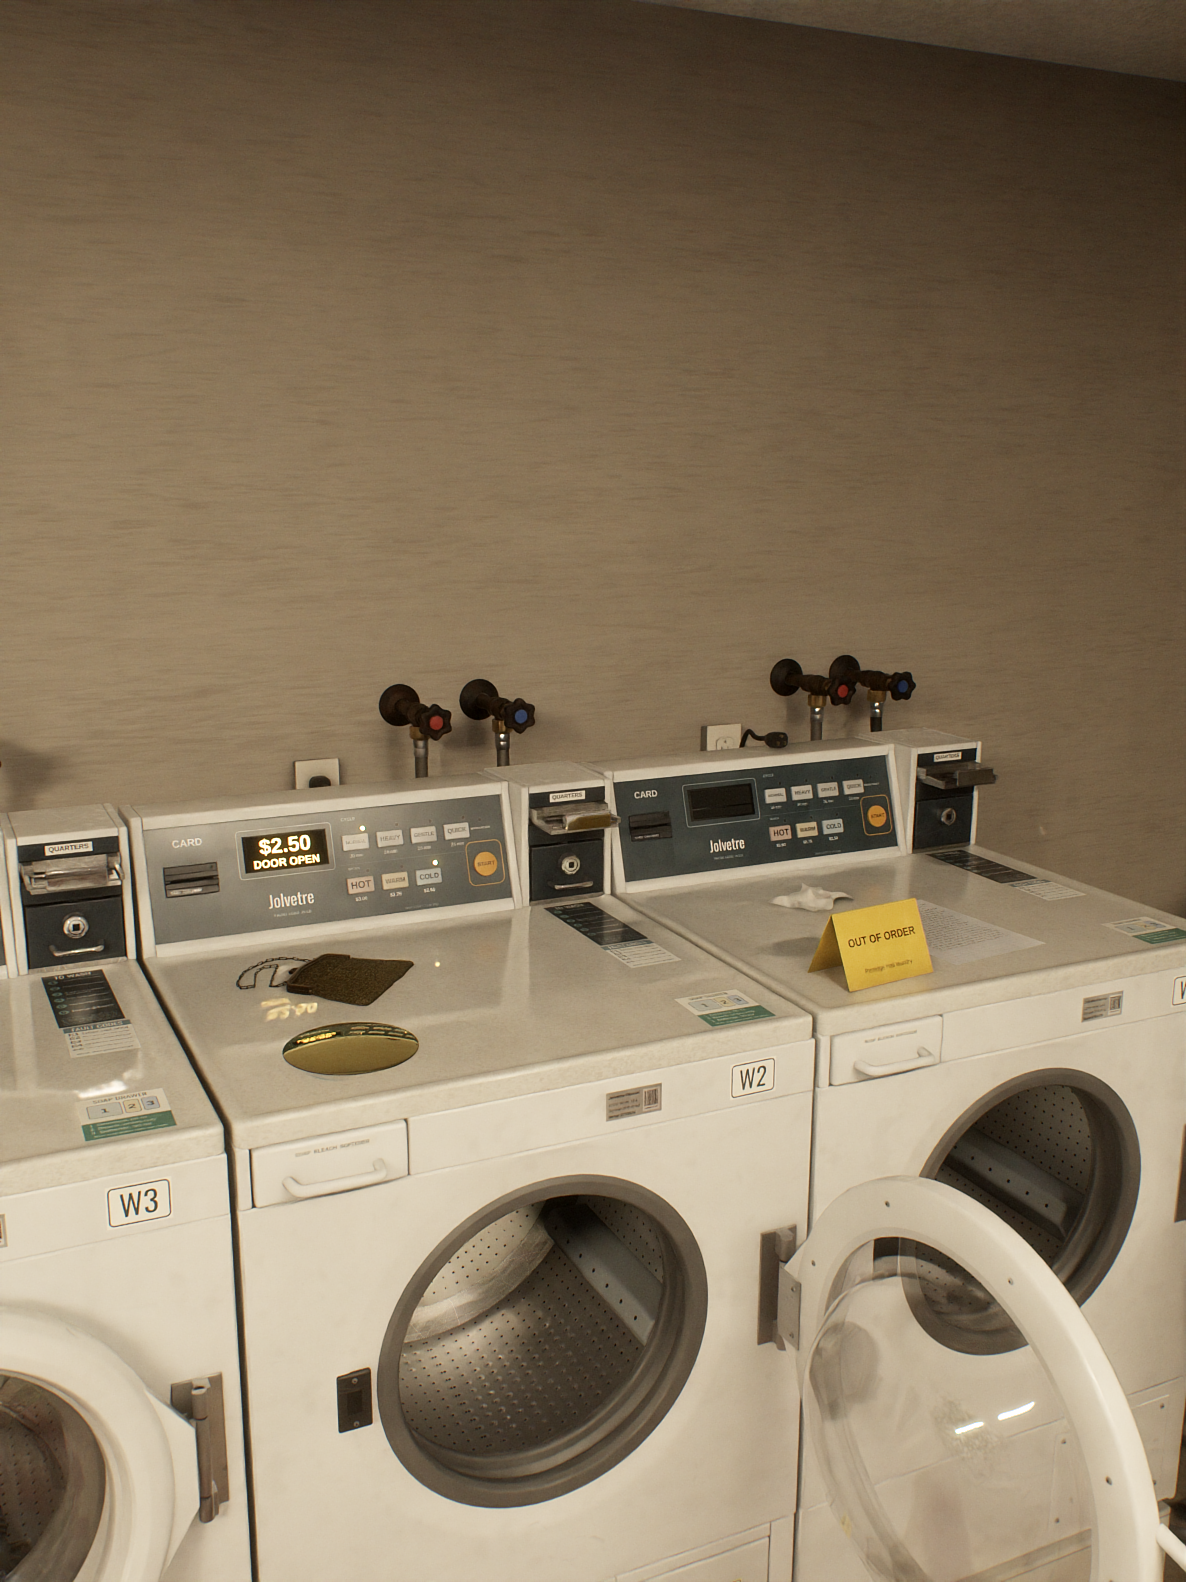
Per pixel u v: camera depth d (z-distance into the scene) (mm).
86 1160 1385
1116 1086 1980
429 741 2452
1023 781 3034
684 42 2390
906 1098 1814
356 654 2367
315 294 2222
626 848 2228
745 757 2326
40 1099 1504
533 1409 1961
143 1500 1418
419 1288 1572
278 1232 1486
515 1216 2169
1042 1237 2235
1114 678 3083
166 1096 1512
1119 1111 1987
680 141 2422
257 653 2298
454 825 2114
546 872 2148
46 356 2081
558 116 2326
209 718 2287
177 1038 1721
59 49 2009
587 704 2564
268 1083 1544
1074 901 2183
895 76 2568
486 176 2297
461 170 2278
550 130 2325
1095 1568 1324
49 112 2020
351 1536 1599
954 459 2791
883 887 2251
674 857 2260
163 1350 1459
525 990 1814
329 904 2032
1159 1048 1993
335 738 2381
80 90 2030
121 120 2060
